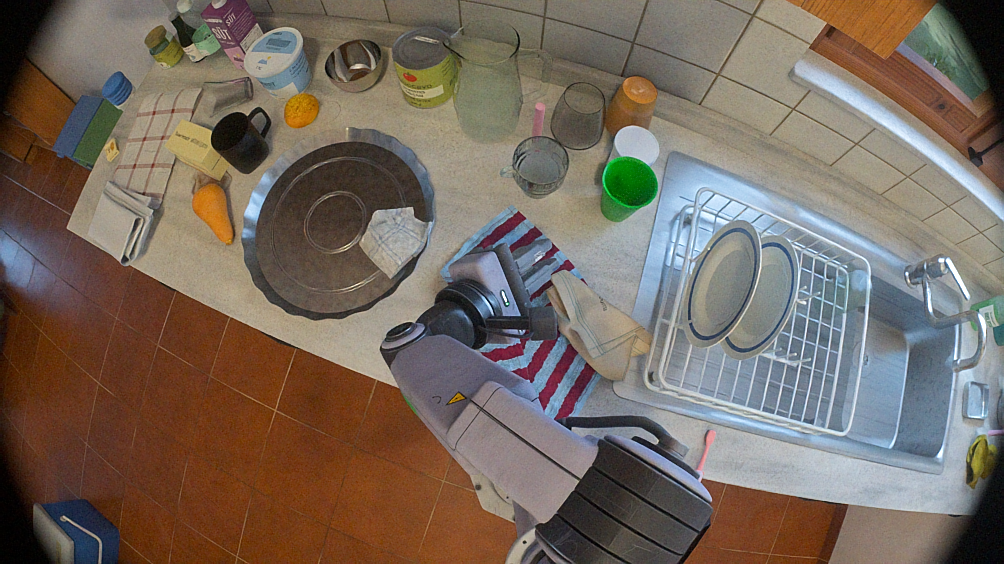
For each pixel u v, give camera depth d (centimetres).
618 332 67.8
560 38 71.8
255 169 77.0
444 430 25.3
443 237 74.2
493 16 71.1
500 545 142.8
